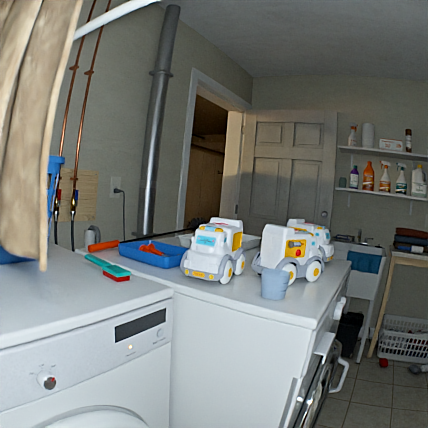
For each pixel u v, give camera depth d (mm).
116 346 506
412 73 1978
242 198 2926
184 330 667
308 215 2626
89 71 1286
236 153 2986
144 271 745
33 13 130
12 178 190
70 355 413
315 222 2603
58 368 390
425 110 2079
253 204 2879
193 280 716
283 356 545
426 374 1625
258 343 573
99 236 1420
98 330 466
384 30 1497
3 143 220
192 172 4976
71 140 1339
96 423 417
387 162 2193
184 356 671
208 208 5538
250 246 1186
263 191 2826
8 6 207
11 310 389
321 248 975
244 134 2890
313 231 1009
